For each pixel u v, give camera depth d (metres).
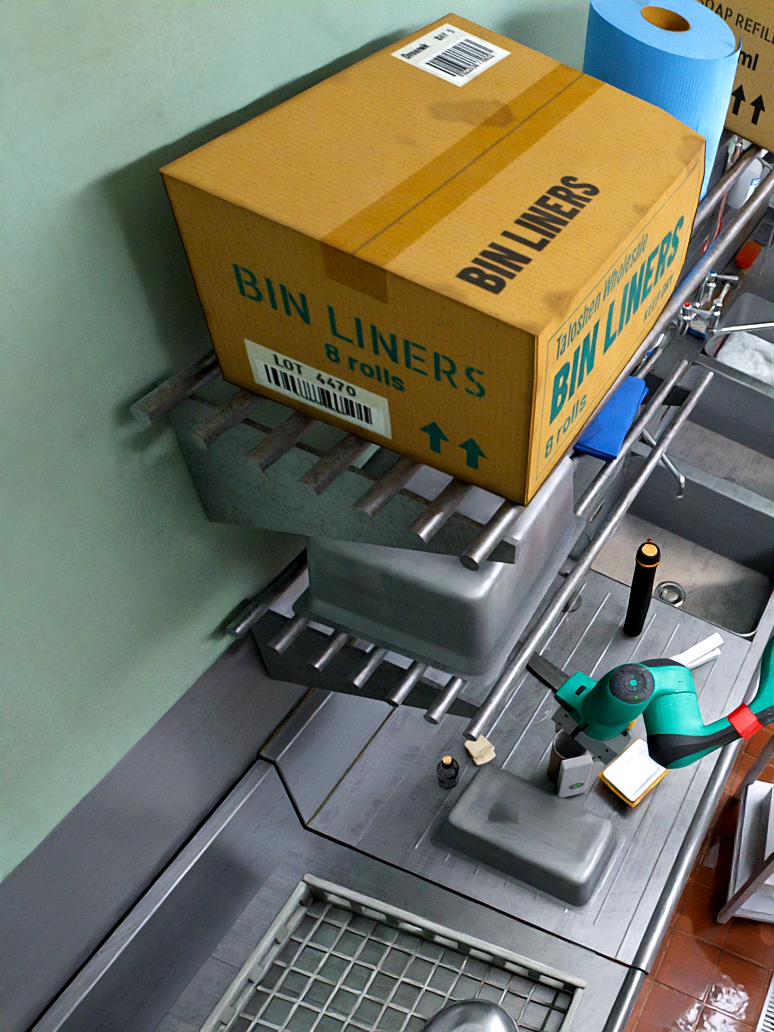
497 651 1.069
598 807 1.659
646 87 0.994
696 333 2.583
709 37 1.023
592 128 0.812
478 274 0.638
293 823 1.421
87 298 0.659
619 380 0.918
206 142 0.700
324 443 1.067
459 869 1.517
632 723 1.759
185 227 0.635
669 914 1.570
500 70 0.821
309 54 0.764
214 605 0.996
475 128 0.753
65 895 0.969
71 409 0.690
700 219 1.156
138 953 1.116
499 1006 1.399
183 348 0.775
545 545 1.118
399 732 1.623
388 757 1.590
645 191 0.774
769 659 1.362
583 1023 1.435
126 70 0.608
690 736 1.340
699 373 2.546
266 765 1.252
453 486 0.766
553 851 1.486
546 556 1.142
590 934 1.520
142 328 0.722
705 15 1.057
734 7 1.185
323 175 0.653
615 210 0.742
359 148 0.687
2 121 0.545
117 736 0.932
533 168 0.743
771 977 2.412
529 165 0.744
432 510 0.744
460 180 0.702
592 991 1.468
